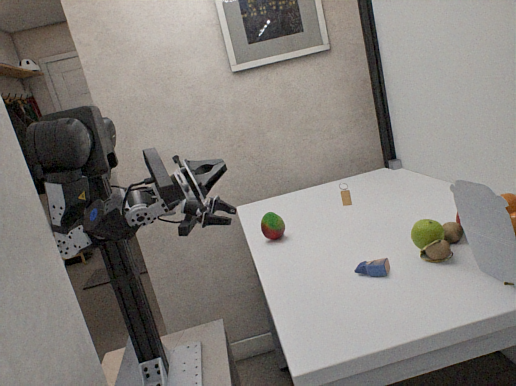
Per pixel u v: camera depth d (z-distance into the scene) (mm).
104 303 2902
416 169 1493
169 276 1785
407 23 1300
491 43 963
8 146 365
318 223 1208
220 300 1839
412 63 1333
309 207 1386
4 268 306
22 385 290
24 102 3955
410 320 656
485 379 1456
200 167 820
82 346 409
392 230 1028
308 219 1266
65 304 395
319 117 1729
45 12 3830
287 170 1758
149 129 1648
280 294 842
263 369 1797
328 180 1791
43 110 4409
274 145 1728
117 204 758
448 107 1199
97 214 795
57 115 920
